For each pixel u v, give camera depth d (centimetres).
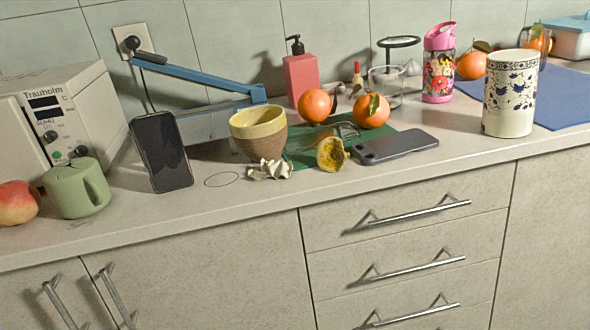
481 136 69.8
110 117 85.3
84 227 61.3
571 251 86.9
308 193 61.9
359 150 68.7
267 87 108.8
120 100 103.1
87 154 73.9
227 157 77.5
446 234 77.3
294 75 93.3
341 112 91.1
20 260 58.1
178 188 68.2
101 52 96.9
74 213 62.4
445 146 68.4
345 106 94.4
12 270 63.2
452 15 108.8
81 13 92.2
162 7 94.7
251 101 95.2
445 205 68.4
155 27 96.5
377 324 80.1
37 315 68.3
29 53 94.1
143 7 93.9
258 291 75.2
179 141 64.4
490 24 112.1
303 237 71.1
